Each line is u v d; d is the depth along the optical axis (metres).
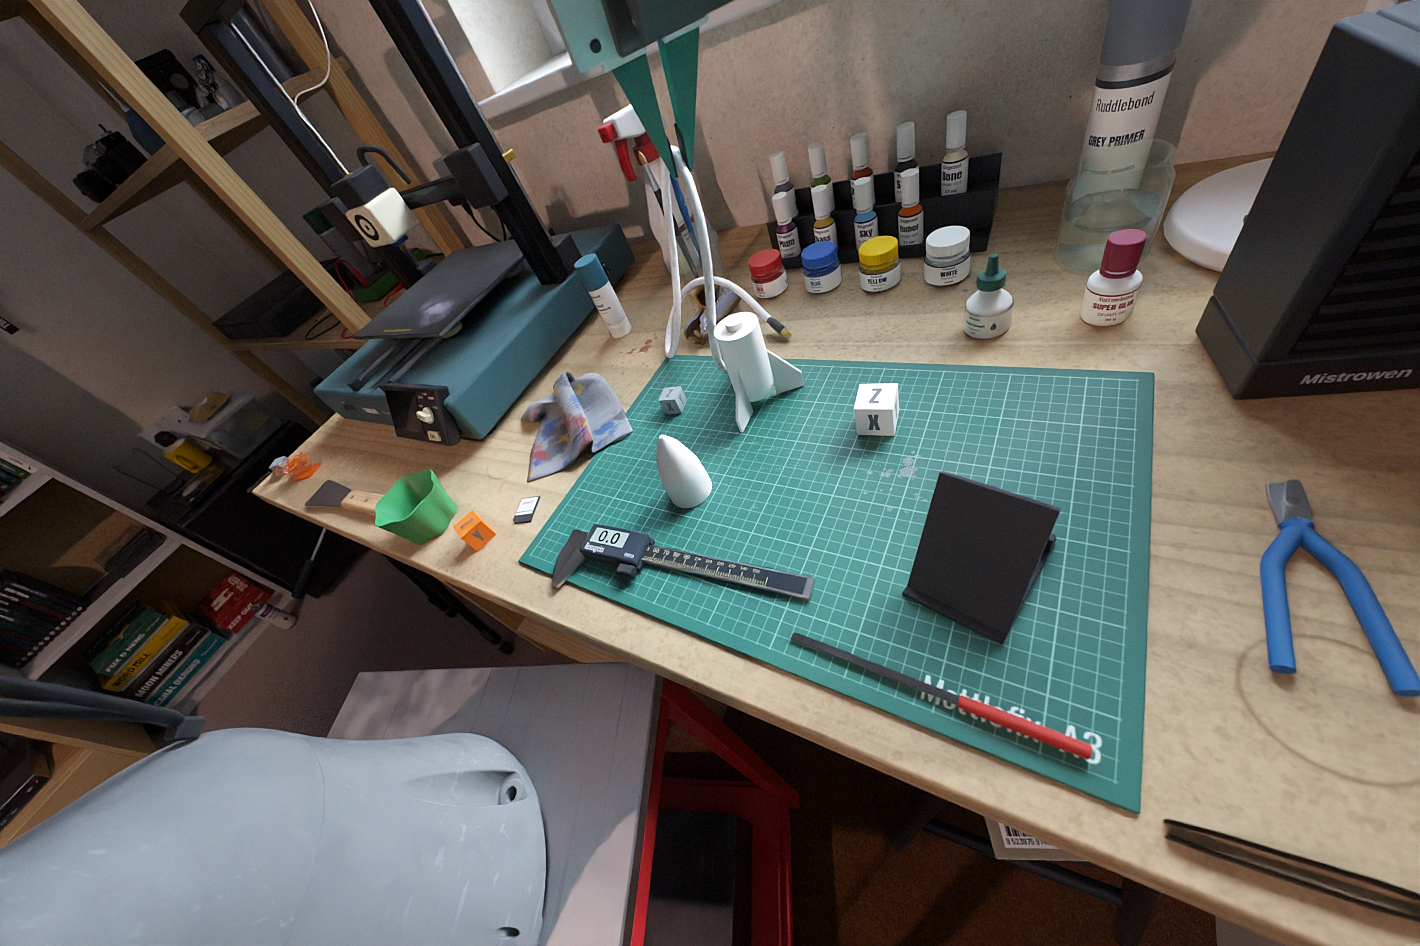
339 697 1.474
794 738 0.978
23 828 1.250
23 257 1.408
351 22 0.783
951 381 0.413
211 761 0.246
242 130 0.834
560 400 0.551
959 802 0.258
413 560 0.521
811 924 0.797
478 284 0.673
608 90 0.694
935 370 0.427
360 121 0.864
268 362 1.925
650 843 0.362
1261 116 0.450
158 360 1.671
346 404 0.727
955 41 0.502
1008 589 0.270
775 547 0.371
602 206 0.854
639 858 0.342
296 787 0.255
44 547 1.501
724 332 0.424
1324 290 0.256
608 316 0.646
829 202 0.595
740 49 0.589
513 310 0.665
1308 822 0.200
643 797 0.360
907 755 0.264
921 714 0.271
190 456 1.613
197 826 0.215
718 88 0.632
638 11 0.179
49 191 1.092
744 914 0.685
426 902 0.279
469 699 0.461
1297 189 0.258
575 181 0.838
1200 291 0.385
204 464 1.645
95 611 1.466
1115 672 0.252
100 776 1.356
